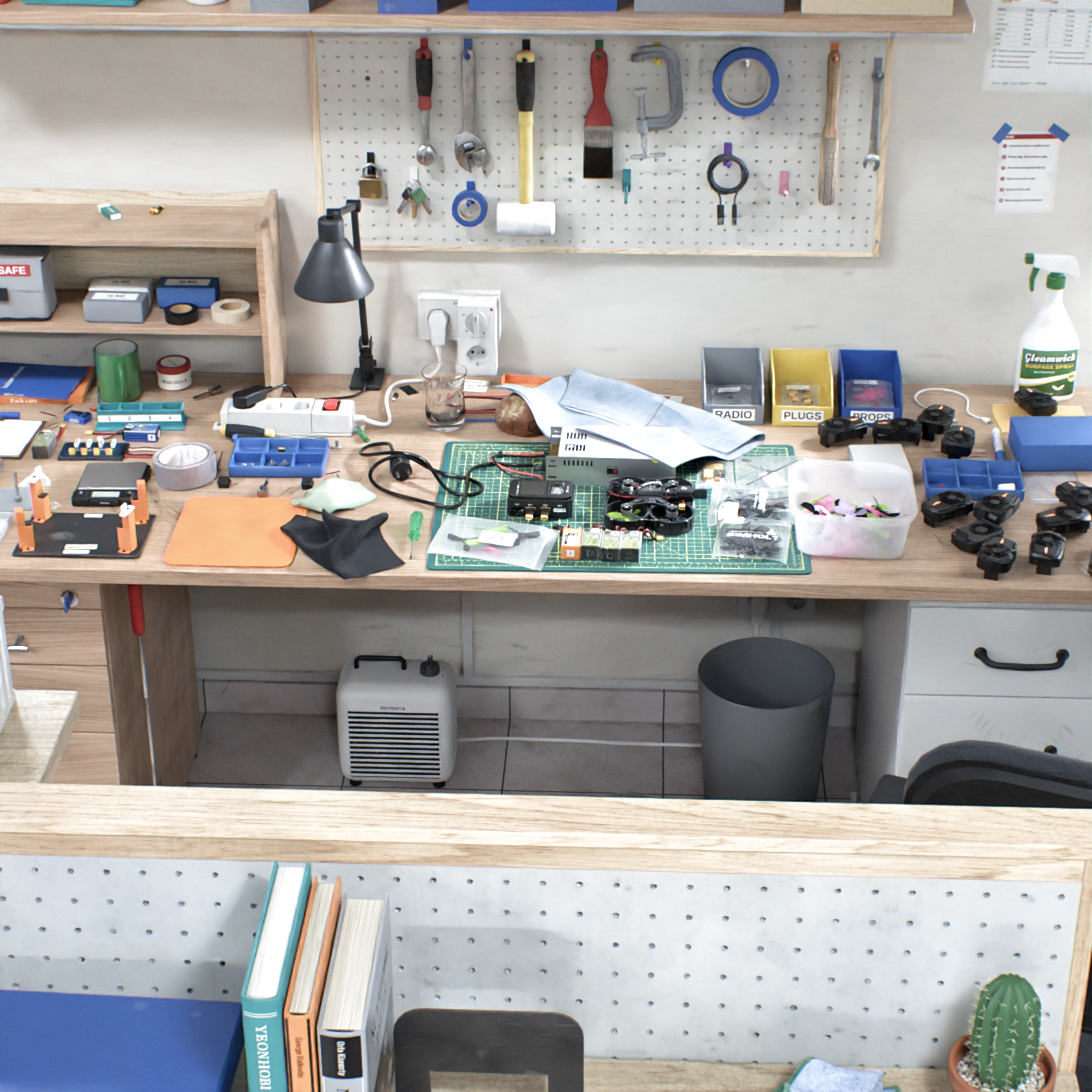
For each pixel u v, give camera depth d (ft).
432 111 12.772
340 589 14.368
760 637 13.752
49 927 5.127
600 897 5.013
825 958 5.064
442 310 13.275
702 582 11.340
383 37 12.584
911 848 4.899
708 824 4.951
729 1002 5.136
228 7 11.919
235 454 12.496
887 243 13.098
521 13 11.797
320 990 4.571
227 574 11.448
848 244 13.029
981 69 12.589
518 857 4.968
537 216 12.809
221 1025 4.929
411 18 11.775
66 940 5.142
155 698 13.068
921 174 12.892
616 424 12.899
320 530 11.822
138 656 12.602
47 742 5.543
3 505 12.087
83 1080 4.777
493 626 14.444
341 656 14.604
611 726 14.642
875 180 12.840
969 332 13.335
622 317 13.395
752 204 12.943
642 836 4.919
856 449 12.466
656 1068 5.185
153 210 12.951
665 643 14.443
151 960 5.172
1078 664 11.604
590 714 14.677
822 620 14.308
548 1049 4.801
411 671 13.845
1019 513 11.972
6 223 12.854
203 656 14.654
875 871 4.941
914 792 8.889
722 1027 5.171
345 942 4.737
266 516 11.947
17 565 11.511
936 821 4.957
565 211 13.016
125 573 11.474
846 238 13.013
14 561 11.548
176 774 13.706
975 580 11.341
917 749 11.895
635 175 12.894
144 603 12.729
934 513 11.774
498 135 12.821
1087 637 11.526
